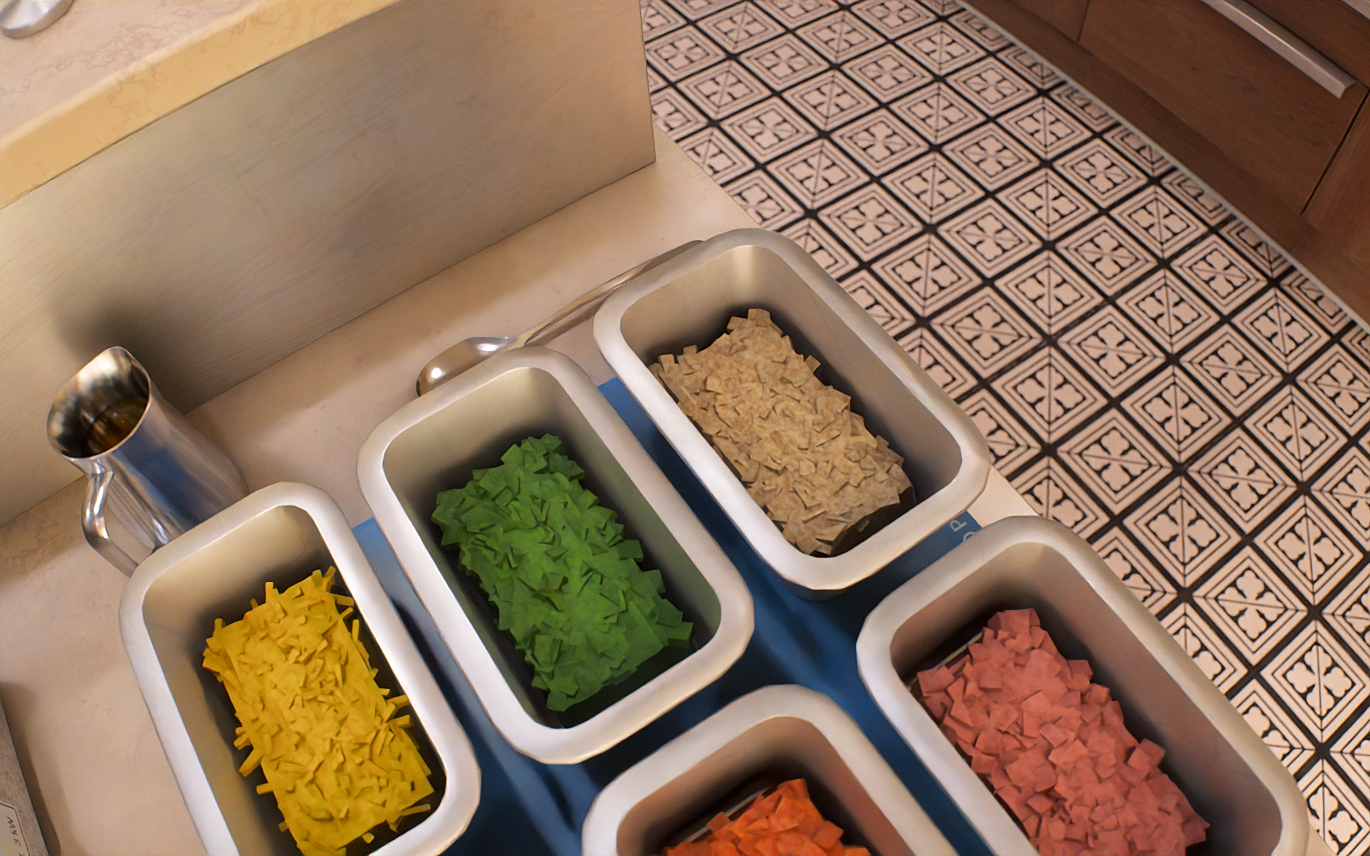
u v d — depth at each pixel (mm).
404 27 459
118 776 450
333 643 416
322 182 499
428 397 436
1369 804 1207
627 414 502
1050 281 1696
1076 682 385
